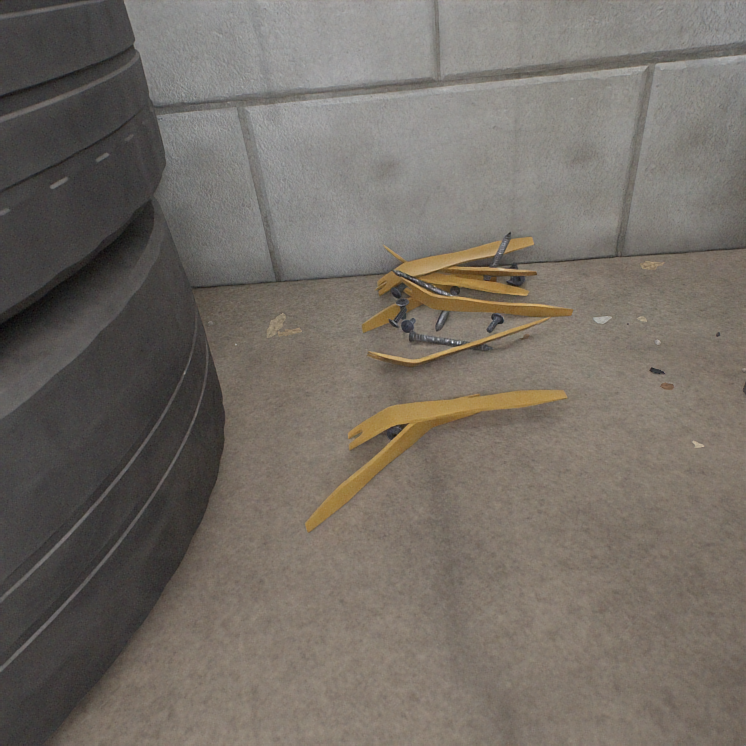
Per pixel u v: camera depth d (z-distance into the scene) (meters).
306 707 0.301
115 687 0.320
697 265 0.634
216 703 0.307
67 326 0.272
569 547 0.362
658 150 0.594
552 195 0.626
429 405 0.451
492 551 0.366
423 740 0.283
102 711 0.310
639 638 0.312
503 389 0.495
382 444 0.456
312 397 0.514
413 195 0.633
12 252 0.220
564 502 0.391
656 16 0.525
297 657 0.323
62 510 0.263
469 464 0.429
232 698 0.309
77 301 0.288
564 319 0.574
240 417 0.501
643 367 0.500
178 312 0.372
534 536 0.372
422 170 0.617
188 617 0.350
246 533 0.398
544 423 0.456
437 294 0.630
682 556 0.349
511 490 0.404
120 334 0.295
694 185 0.613
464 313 0.603
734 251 0.650
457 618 0.332
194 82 0.575
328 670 0.316
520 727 0.283
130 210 0.295
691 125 0.578
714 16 0.523
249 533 0.398
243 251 0.681
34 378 0.247
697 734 0.273
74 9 0.249
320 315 0.630
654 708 0.284
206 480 0.396
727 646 0.304
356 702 0.301
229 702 0.307
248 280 0.704
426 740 0.283
